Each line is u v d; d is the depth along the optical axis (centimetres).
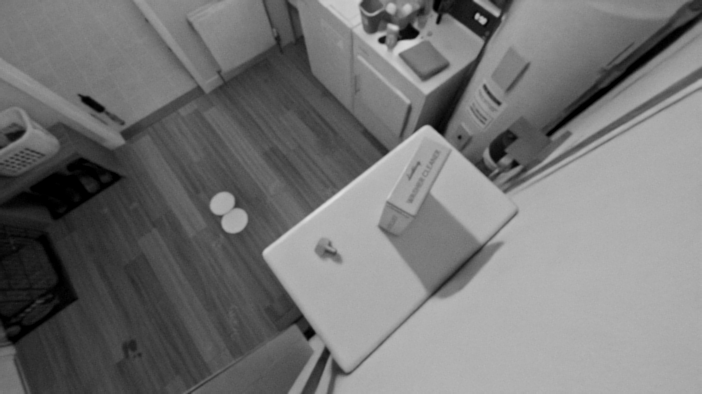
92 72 272.6
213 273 205.7
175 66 273.8
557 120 89.7
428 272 40.5
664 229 14.5
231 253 210.5
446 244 41.9
